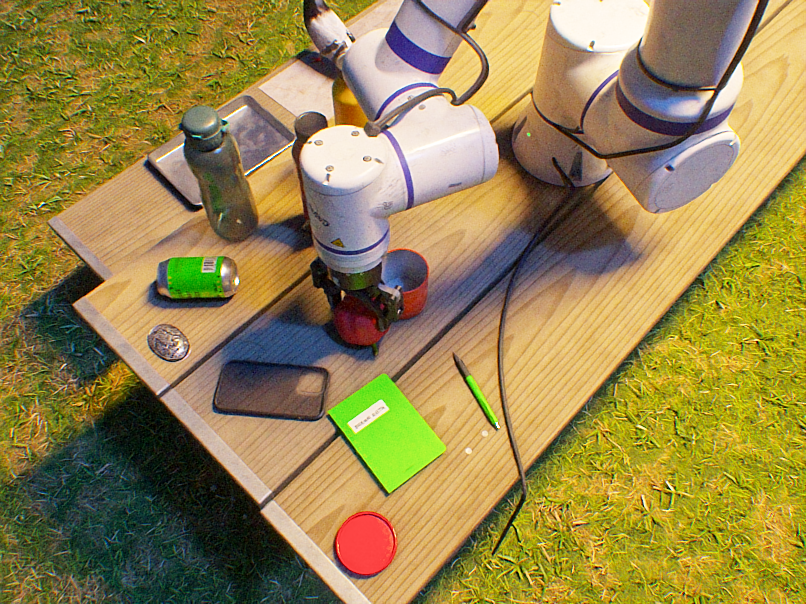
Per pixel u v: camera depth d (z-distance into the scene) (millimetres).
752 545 1656
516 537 1667
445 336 1104
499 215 1224
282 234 1205
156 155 1656
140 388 1862
